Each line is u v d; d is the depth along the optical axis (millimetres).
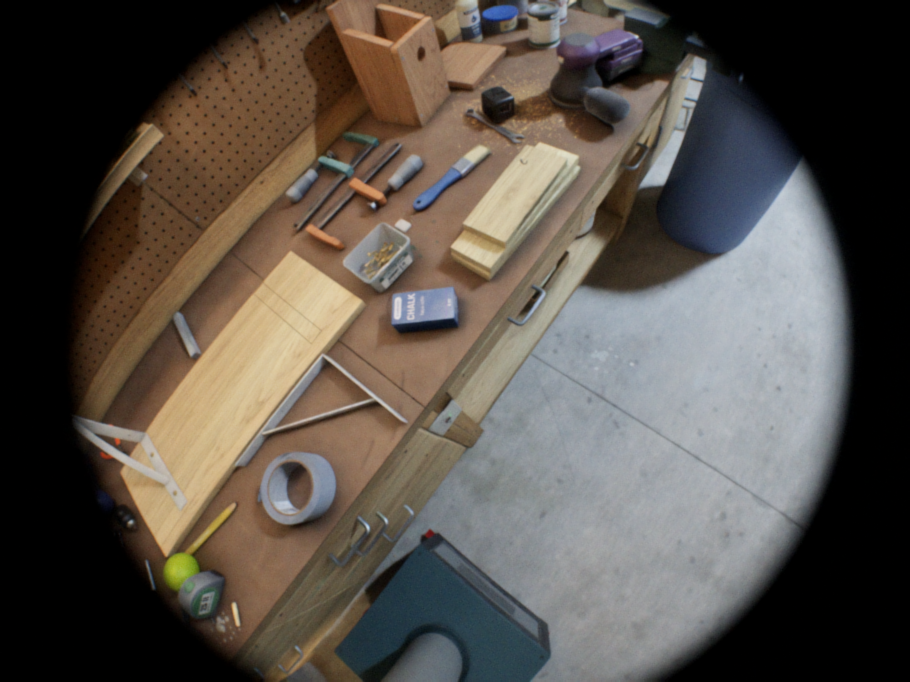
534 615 1077
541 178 605
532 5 773
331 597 845
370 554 919
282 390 599
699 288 1437
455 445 1024
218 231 736
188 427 613
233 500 564
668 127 1457
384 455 543
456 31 927
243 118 641
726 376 1292
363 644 950
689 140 1181
